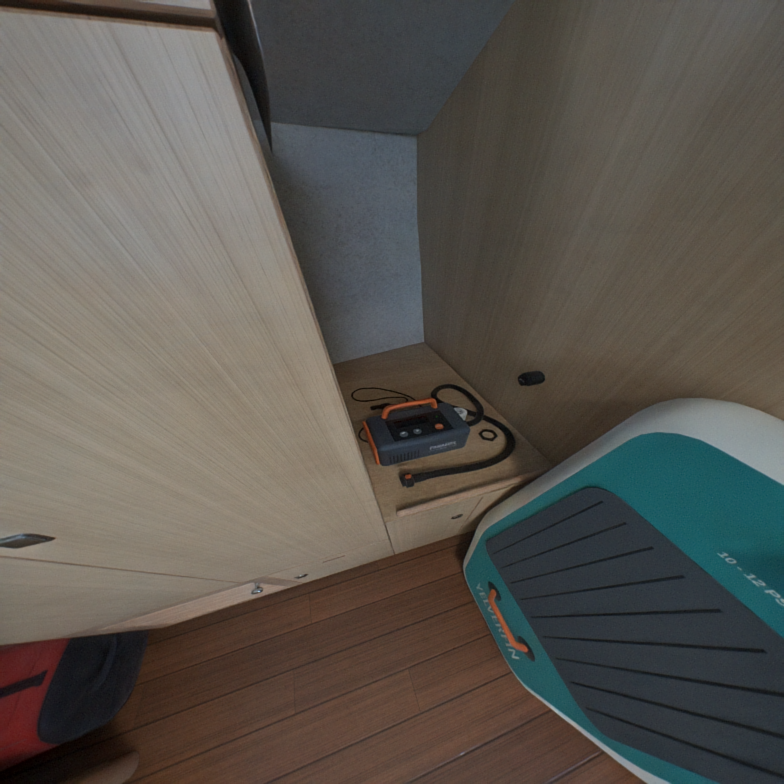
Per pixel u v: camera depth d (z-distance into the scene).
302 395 0.207
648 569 0.363
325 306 0.985
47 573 0.321
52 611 0.429
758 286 0.287
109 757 0.652
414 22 0.446
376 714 0.698
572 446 0.608
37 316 0.121
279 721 0.692
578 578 0.471
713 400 0.316
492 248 0.651
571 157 0.421
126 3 0.072
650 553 0.358
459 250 0.783
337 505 0.416
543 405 0.655
